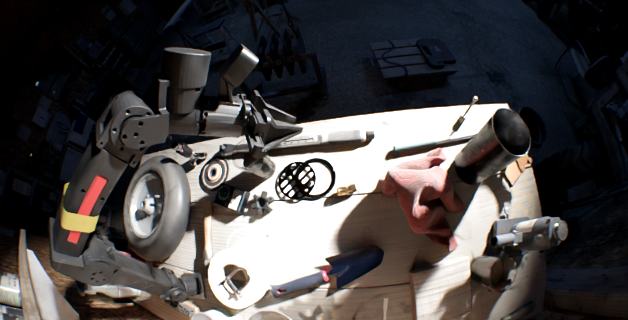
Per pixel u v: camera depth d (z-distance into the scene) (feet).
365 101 5.184
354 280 1.334
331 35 6.566
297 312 1.331
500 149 0.817
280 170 1.829
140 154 0.638
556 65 3.382
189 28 11.061
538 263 0.825
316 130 1.885
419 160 1.431
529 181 1.121
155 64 10.464
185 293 1.340
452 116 1.575
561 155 1.715
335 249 1.461
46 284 0.521
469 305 0.894
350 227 1.495
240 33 8.327
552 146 3.027
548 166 2.038
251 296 1.303
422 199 1.235
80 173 0.466
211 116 0.790
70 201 0.428
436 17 5.819
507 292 0.873
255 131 0.821
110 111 0.534
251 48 7.489
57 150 5.420
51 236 0.384
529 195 1.083
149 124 0.591
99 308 1.138
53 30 4.015
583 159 1.220
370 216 1.486
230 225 1.755
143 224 1.850
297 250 1.530
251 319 1.280
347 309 1.255
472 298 0.988
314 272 1.431
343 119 1.855
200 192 1.979
